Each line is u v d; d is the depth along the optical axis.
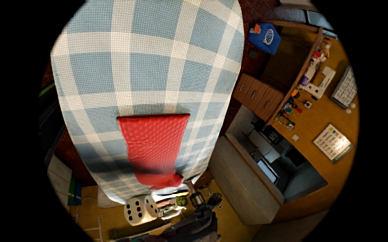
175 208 0.553
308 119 0.945
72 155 0.750
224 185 1.908
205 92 0.112
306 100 0.948
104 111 0.068
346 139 0.499
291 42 0.900
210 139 0.200
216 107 0.141
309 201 0.785
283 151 3.043
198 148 0.201
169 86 0.087
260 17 0.818
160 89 0.084
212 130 0.179
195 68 0.087
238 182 1.571
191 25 0.060
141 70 0.066
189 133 0.150
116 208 1.112
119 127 0.083
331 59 0.558
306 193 0.892
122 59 0.054
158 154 0.140
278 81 1.261
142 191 0.236
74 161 0.806
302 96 0.989
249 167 1.832
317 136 0.834
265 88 1.024
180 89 0.094
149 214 0.210
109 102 0.066
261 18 0.831
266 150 3.150
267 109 1.036
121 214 1.072
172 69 0.078
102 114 0.068
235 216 1.536
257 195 1.344
